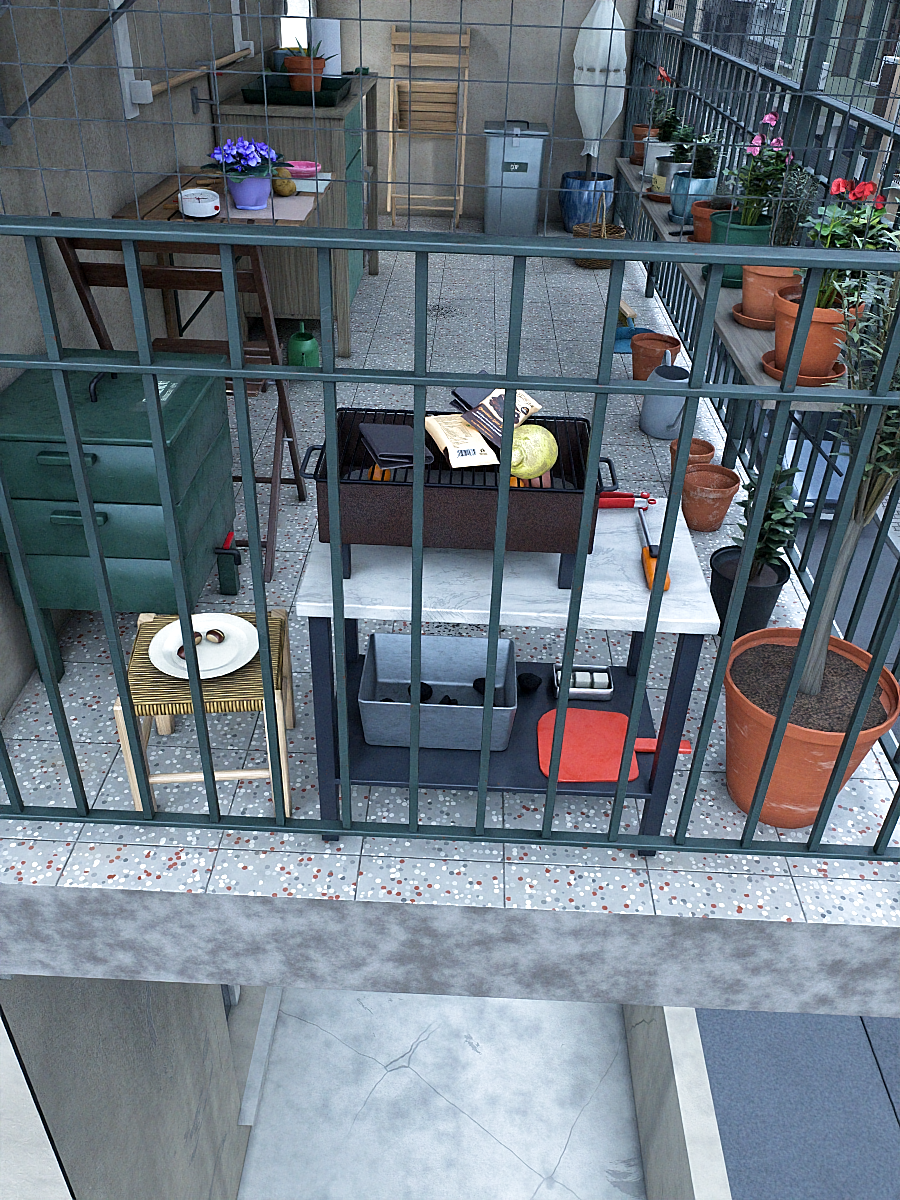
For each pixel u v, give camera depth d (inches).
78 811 62.68
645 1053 183.62
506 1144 184.46
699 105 142.52
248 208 98.02
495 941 64.77
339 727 57.82
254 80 147.55
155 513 70.02
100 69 89.98
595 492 52.78
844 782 66.75
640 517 63.43
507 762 65.52
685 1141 151.38
